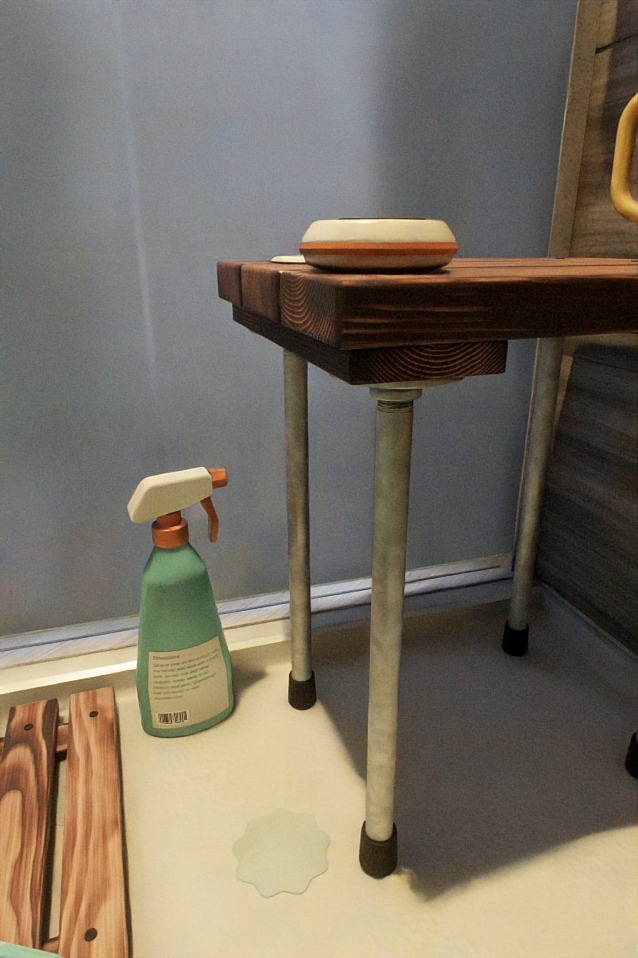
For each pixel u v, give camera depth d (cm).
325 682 70.7
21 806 51.8
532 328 32.3
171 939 44.6
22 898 44.5
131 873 49.3
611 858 50.6
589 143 66.9
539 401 64.7
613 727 64.2
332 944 44.3
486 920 45.9
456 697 68.4
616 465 68.3
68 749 57.7
